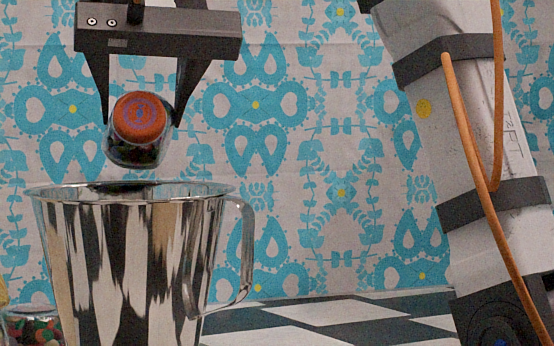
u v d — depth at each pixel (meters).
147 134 1.103
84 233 1.074
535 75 1.811
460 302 0.856
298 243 1.711
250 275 1.100
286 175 1.698
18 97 1.574
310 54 1.697
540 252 0.842
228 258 1.680
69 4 1.586
